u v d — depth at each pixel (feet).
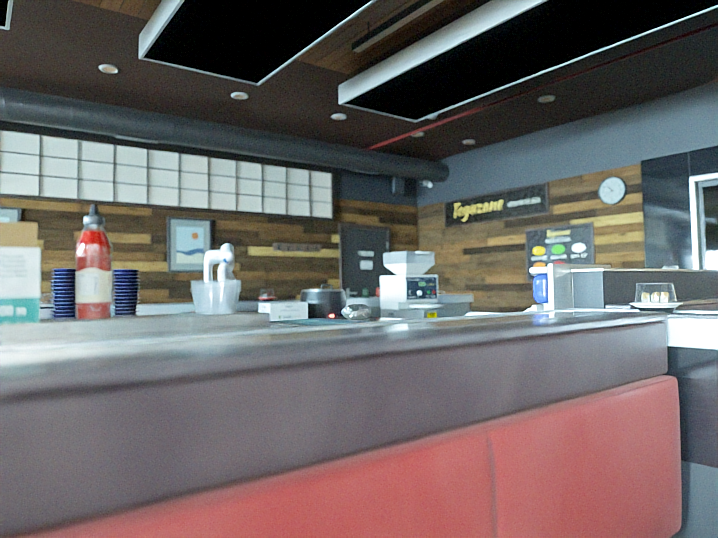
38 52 13.009
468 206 23.650
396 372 2.522
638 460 3.656
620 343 3.808
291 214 21.833
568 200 19.727
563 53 11.556
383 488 2.308
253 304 12.396
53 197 16.634
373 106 14.834
